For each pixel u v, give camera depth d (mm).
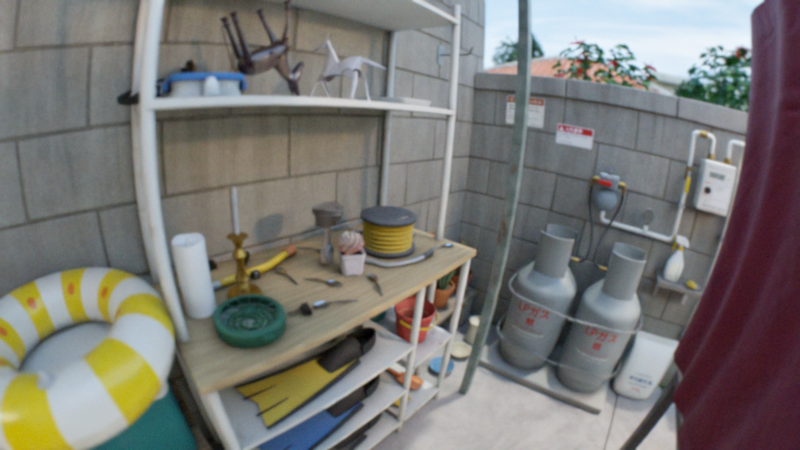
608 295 1107
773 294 207
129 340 360
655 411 526
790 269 181
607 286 1117
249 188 902
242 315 625
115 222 613
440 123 1549
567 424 1041
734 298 313
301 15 869
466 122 1748
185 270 567
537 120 1512
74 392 234
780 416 109
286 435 757
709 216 931
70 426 206
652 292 1170
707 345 353
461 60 1575
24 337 315
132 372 324
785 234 213
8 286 385
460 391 1319
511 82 1557
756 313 241
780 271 204
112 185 593
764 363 182
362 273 889
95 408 245
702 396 312
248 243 936
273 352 545
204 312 605
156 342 402
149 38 365
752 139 338
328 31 959
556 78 1380
